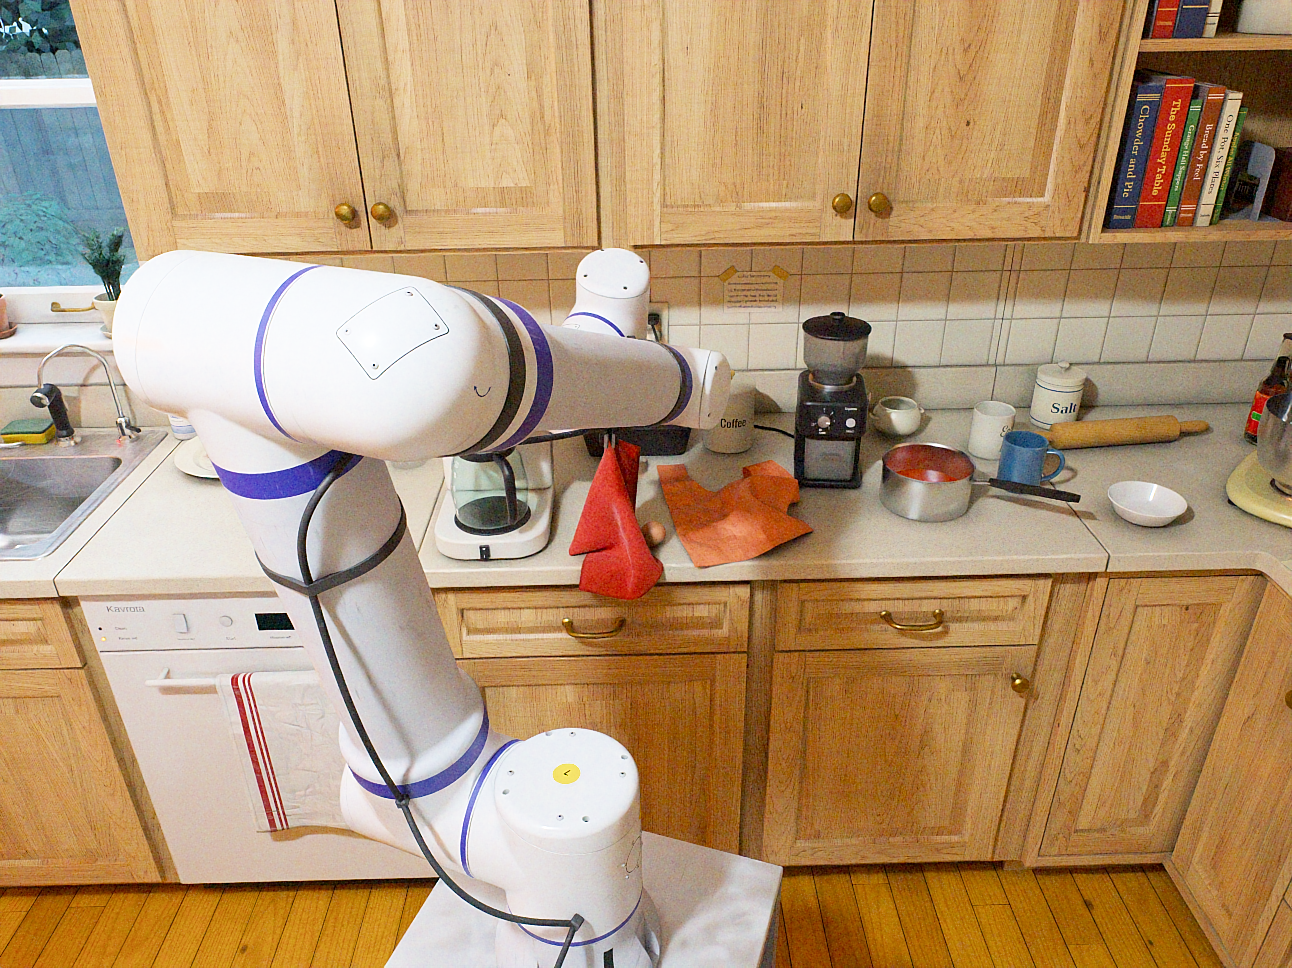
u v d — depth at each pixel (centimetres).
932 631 175.9
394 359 62.9
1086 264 205.5
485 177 162.5
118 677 177.3
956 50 154.6
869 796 195.5
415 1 149.7
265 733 178.2
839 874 217.4
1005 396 218.2
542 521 169.1
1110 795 197.0
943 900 210.9
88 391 213.2
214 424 72.0
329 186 162.5
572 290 206.0
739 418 197.6
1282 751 167.6
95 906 212.7
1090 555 165.2
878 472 192.9
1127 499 179.2
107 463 205.1
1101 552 165.7
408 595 89.0
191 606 169.7
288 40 152.3
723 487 185.2
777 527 167.1
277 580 83.2
